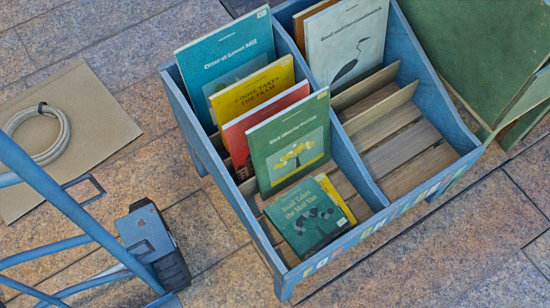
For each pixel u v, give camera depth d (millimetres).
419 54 1167
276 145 1047
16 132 1535
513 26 923
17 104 1577
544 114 1422
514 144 1517
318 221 1113
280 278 1081
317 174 1215
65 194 684
